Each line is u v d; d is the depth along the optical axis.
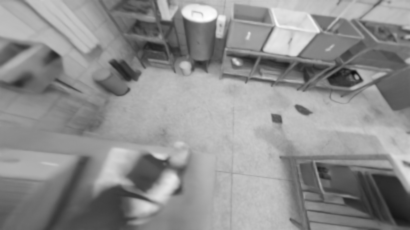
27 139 0.447
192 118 1.513
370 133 1.594
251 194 1.158
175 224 0.361
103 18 1.380
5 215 0.272
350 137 1.543
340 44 1.176
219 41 1.779
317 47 1.233
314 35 1.135
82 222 0.102
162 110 1.538
